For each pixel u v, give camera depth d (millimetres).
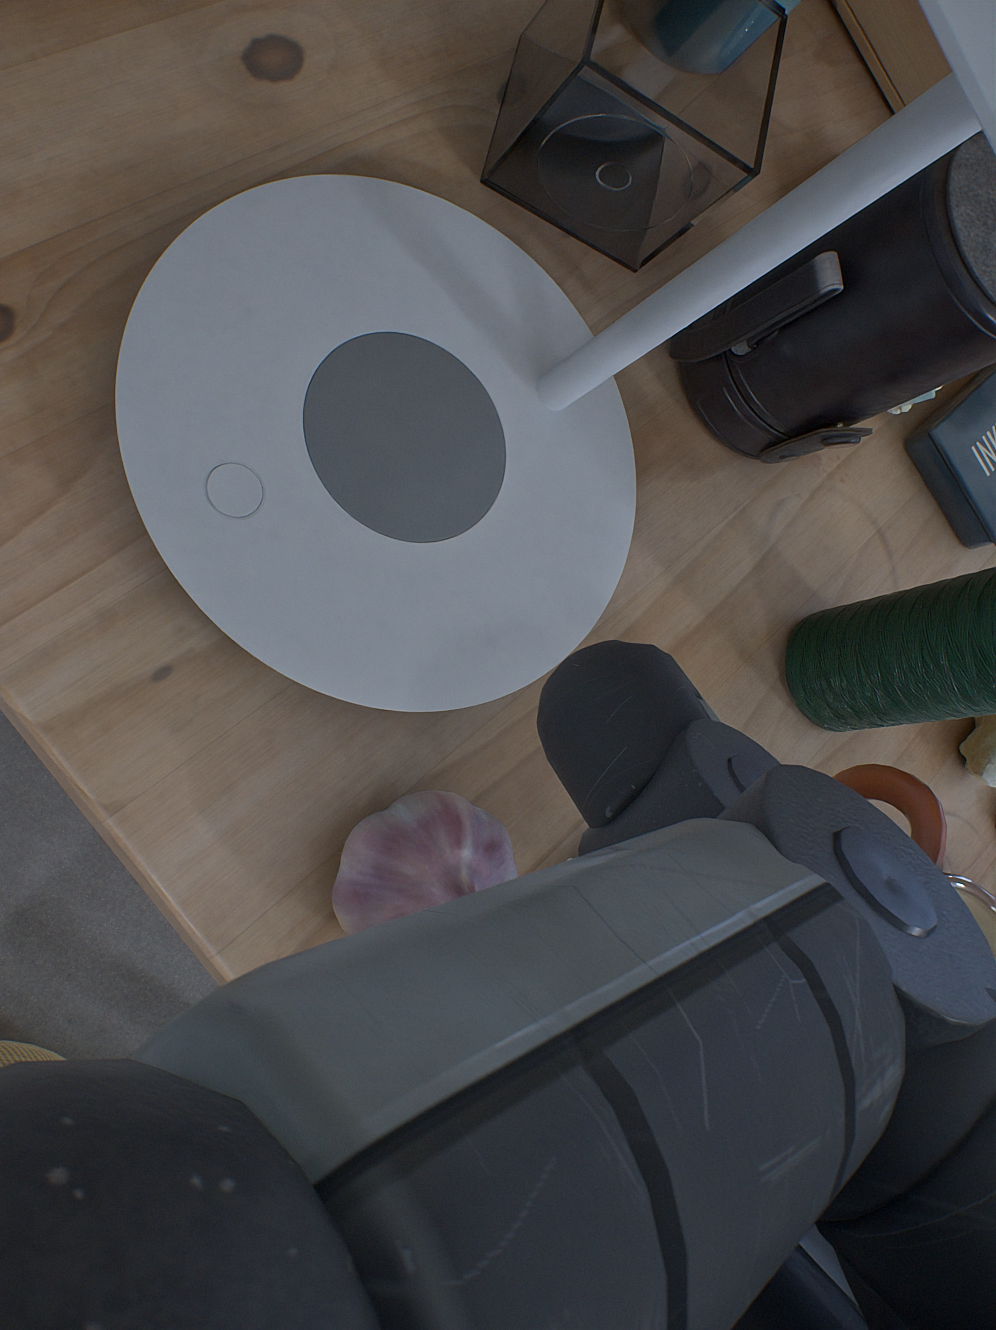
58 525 310
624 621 405
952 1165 68
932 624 372
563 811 377
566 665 162
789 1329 82
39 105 328
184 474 313
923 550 497
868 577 476
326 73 381
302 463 332
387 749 348
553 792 376
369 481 343
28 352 314
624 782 148
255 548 320
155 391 313
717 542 435
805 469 467
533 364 384
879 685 394
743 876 65
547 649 366
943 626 367
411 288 364
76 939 959
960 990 71
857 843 78
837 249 362
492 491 366
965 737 489
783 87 504
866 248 350
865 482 485
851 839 78
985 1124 69
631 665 157
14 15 329
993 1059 70
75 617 308
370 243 359
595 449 392
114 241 332
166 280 320
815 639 423
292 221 345
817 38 523
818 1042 57
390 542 343
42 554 306
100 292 327
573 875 58
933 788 473
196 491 314
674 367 439
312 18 382
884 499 490
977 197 333
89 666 307
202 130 353
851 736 453
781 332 386
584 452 389
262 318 334
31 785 962
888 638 388
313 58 379
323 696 341
